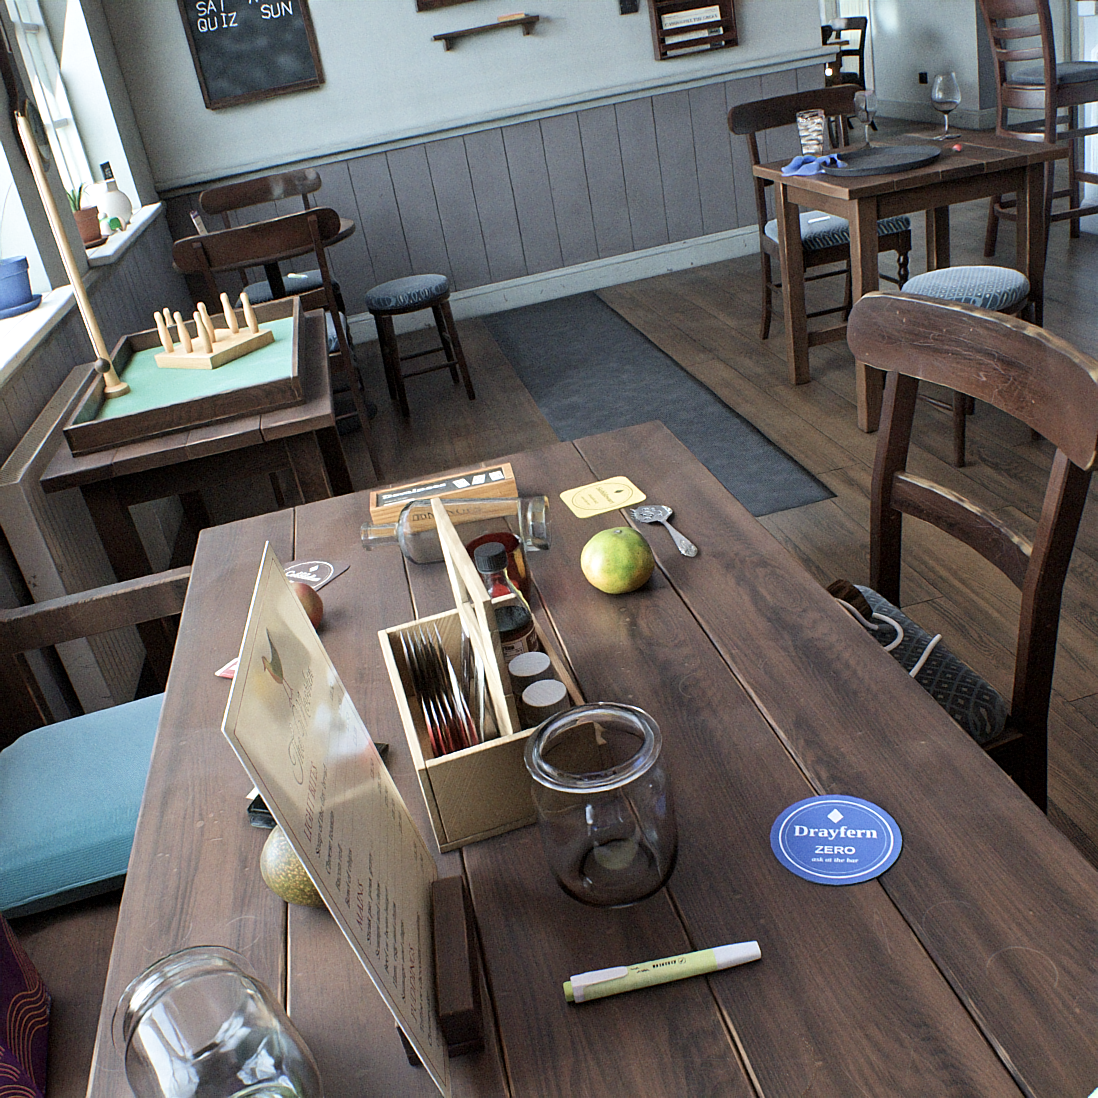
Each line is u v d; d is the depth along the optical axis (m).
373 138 4.987
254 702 0.549
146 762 1.365
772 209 5.568
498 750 0.820
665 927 0.740
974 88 7.876
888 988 0.664
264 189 4.633
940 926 0.698
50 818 1.296
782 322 4.458
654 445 1.521
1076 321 3.859
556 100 5.073
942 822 0.781
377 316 4.283
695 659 1.024
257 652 0.582
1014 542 1.302
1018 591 2.378
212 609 1.306
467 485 1.399
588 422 3.810
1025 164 2.966
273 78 4.839
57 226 2.209
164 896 0.859
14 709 1.621
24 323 2.490
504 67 5.021
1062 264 4.517
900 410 1.489
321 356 2.421
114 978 0.787
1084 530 2.558
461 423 4.053
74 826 1.280
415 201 5.202
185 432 2.085
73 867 1.256
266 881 0.792
